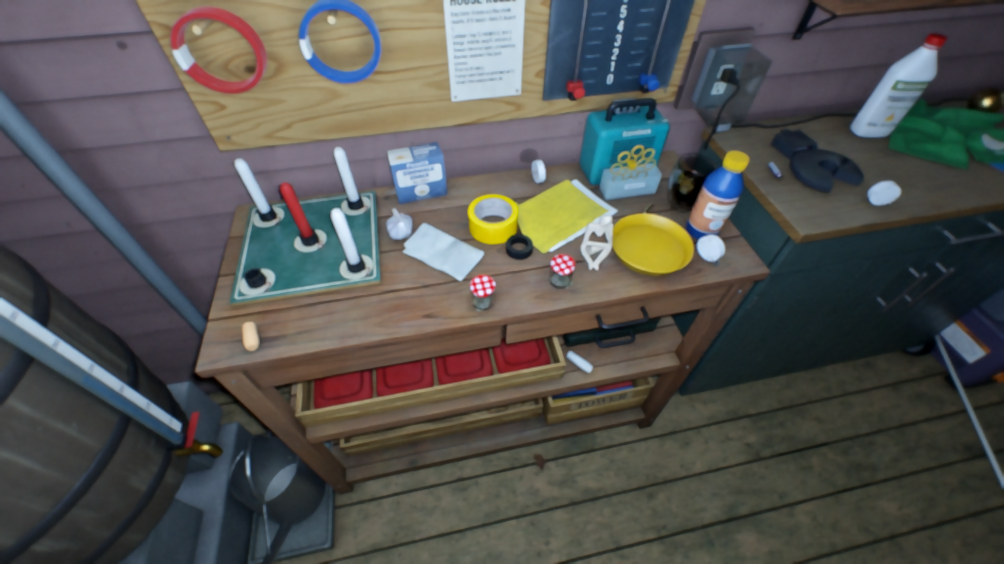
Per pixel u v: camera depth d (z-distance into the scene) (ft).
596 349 4.041
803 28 3.329
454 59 2.866
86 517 2.660
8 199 3.074
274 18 2.489
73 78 2.620
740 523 4.521
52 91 2.641
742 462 4.911
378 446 4.574
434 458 4.595
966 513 4.592
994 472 4.853
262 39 2.555
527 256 3.015
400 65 2.826
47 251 3.473
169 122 2.923
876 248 3.439
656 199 3.425
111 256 3.611
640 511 4.585
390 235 3.060
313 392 3.731
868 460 4.925
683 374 4.121
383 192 3.461
